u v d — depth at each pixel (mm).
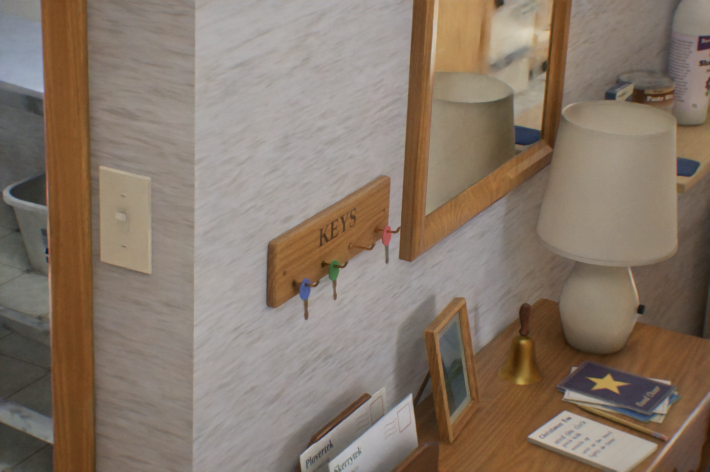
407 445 2185
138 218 1789
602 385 2479
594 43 2770
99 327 1874
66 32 1749
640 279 3322
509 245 2620
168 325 1821
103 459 1935
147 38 1714
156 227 1787
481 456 2274
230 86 1764
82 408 1910
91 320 1867
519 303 2720
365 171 2100
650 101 2824
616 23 2848
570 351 2599
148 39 1713
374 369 2257
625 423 2372
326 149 1992
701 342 2651
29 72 3411
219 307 1844
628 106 2575
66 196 1821
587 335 2573
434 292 2388
